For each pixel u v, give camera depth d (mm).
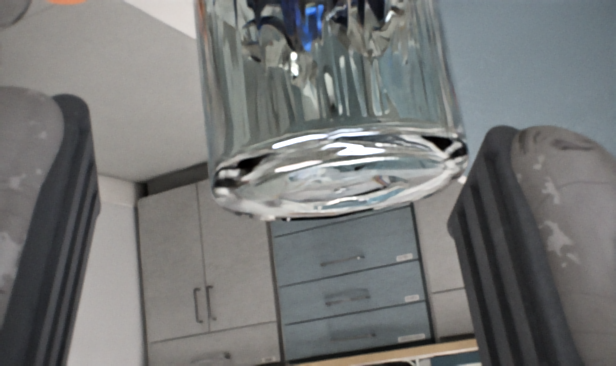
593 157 72
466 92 543
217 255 3080
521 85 544
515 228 68
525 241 66
